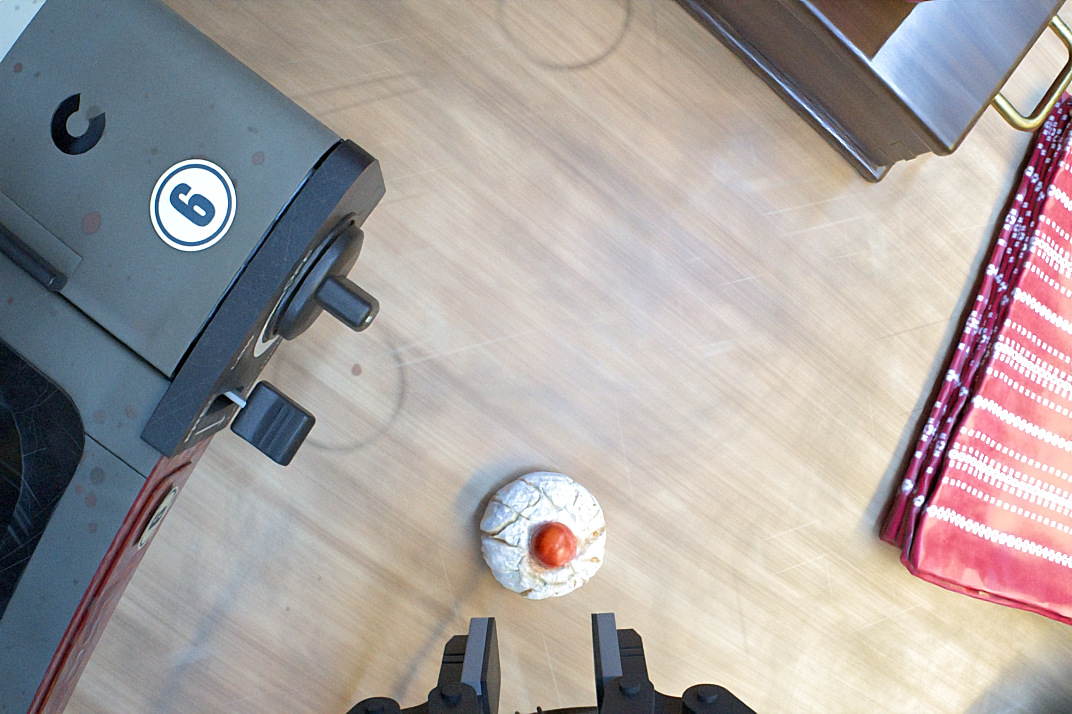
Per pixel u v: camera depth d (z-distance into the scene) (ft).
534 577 1.033
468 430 1.066
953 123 1.041
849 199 1.231
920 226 1.275
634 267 1.129
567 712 0.827
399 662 1.049
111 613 0.834
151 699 0.930
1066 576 1.349
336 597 1.016
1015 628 1.390
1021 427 1.315
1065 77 1.113
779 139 1.187
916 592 1.315
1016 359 1.291
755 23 1.078
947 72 1.034
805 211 1.208
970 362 1.277
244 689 0.976
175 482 0.802
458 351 1.056
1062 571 1.349
